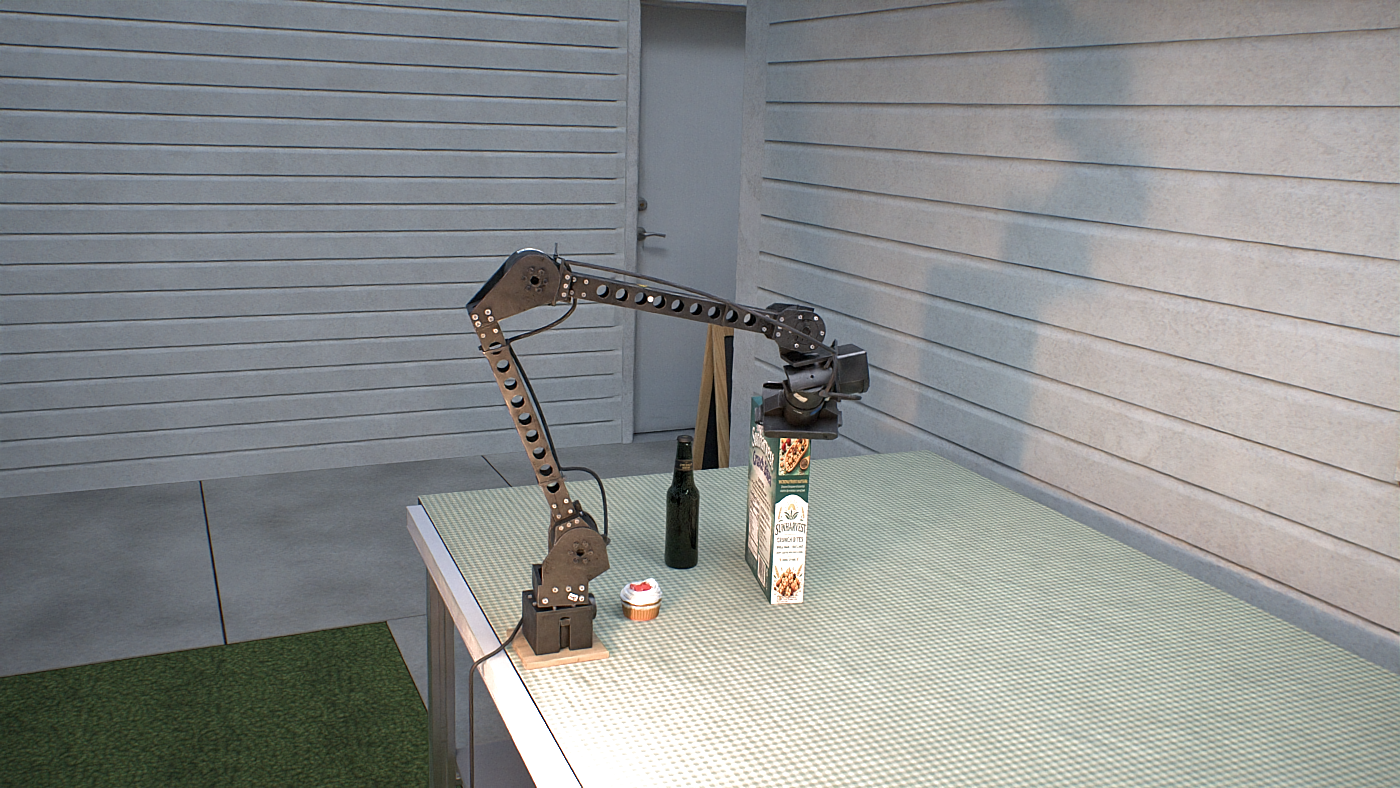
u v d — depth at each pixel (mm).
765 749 1510
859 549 2213
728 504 2443
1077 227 2518
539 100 5316
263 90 4855
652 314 5885
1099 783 1460
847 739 1541
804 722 1580
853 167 3292
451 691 2501
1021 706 1643
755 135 3815
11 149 4553
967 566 2147
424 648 3587
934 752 1517
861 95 3228
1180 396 2292
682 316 1688
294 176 4974
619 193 5565
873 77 3174
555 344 5597
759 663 1744
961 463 2935
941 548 2232
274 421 5161
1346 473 1990
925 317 3030
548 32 5263
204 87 4768
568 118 5383
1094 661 1787
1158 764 1508
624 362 5735
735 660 1751
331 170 5023
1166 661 1796
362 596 3949
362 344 5238
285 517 4670
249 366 5064
